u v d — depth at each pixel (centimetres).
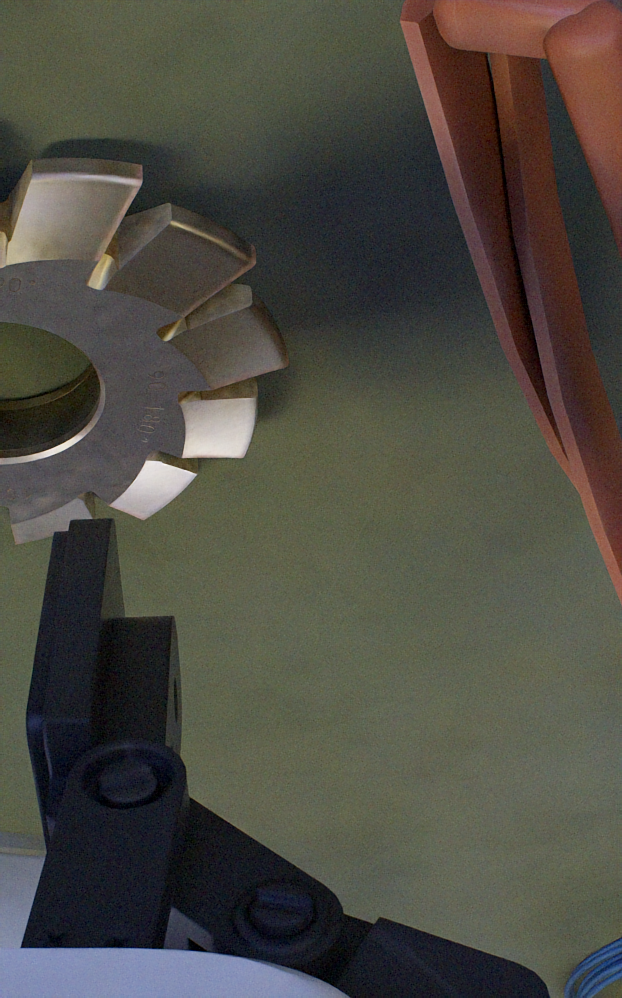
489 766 40.7
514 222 24.2
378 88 24.4
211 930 16.6
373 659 36.5
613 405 30.6
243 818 41.7
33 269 24.7
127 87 24.0
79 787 17.5
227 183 25.6
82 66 23.6
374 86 24.4
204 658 35.8
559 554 34.1
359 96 24.5
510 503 32.6
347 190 25.9
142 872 16.5
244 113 24.6
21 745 38.0
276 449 30.7
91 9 22.8
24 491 28.8
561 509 32.9
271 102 24.4
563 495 32.5
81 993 14.3
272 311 27.9
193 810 18.0
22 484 28.6
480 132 22.8
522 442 31.2
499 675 37.5
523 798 42.2
